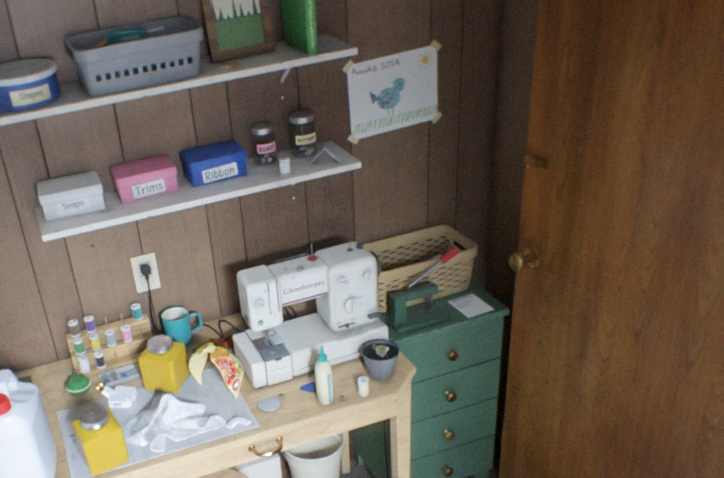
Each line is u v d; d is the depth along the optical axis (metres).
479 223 2.678
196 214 2.331
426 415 2.550
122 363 2.341
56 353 2.405
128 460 1.986
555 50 1.961
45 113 1.867
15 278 2.247
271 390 2.179
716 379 1.828
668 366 1.944
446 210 2.609
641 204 1.868
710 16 1.574
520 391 2.521
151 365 2.169
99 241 2.274
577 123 1.969
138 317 2.371
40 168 2.122
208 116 2.202
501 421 2.963
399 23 2.250
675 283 1.849
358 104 2.327
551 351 2.324
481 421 2.646
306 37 2.002
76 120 2.093
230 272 2.460
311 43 2.011
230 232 2.394
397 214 2.555
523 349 2.441
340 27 2.201
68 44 1.901
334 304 2.166
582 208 2.041
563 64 1.951
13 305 2.284
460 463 2.713
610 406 2.171
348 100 2.312
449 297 2.520
